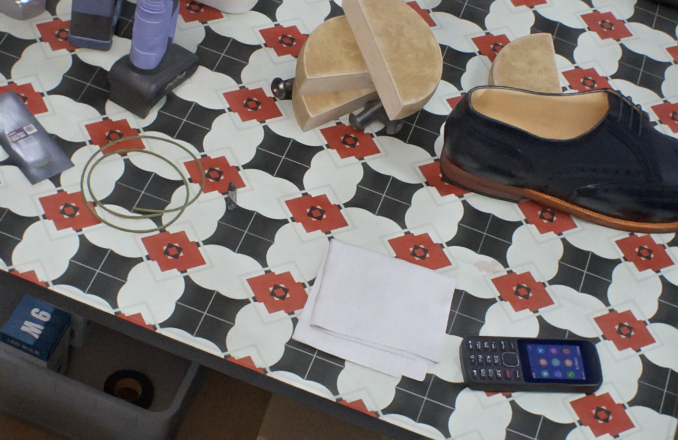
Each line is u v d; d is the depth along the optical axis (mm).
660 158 1446
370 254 1387
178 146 1439
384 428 1302
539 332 1376
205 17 1558
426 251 1413
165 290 1332
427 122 1519
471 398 1317
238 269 1361
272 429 1658
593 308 1405
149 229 1368
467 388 1323
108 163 1412
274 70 1527
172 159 1429
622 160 1423
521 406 1321
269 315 1335
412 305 1365
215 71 1512
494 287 1400
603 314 1403
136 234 1365
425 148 1496
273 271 1367
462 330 1362
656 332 1401
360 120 1482
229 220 1395
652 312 1415
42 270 1321
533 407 1322
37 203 1367
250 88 1505
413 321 1354
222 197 1411
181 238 1372
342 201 1433
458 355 1344
